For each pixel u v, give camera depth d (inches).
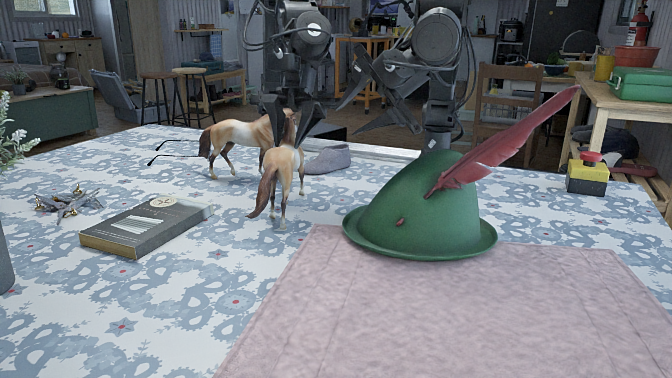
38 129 155.25
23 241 27.47
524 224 30.97
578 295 22.80
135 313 21.09
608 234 29.74
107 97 195.39
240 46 253.19
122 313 21.07
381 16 298.39
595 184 35.81
